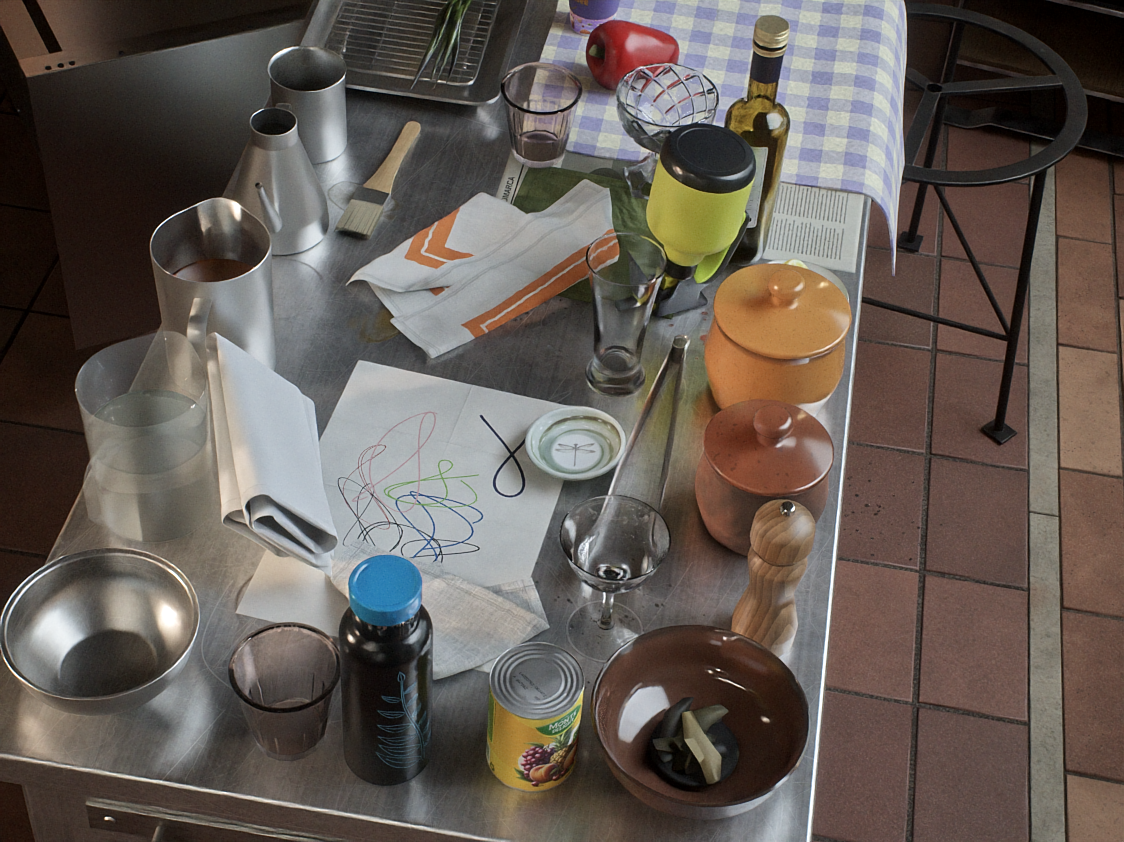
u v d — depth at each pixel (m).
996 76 3.865
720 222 1.873
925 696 2.772
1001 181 2.777
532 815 1.566
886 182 2.201
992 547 2.981
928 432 3.152
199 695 1.630
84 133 2.698
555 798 1.578
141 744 1.593
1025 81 2.951
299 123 2.099
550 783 1.578
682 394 1.918
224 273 1.870
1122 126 3.770
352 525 1.771
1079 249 3.500
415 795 1.573
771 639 1.672
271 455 1.682
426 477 1.818
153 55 2.662
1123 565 2.971
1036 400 3.217
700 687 1.640
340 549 1.750
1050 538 3.000
